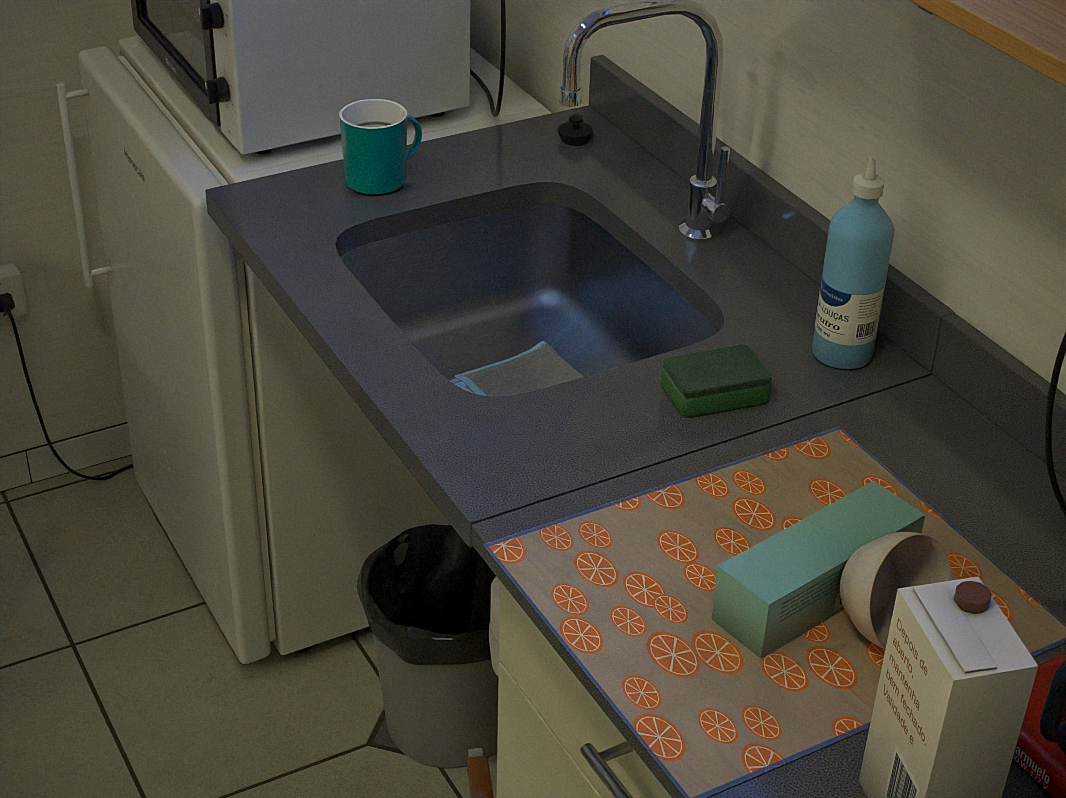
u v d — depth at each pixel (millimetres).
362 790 2404
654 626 1411
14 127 2600
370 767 2440
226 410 2273
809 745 1305
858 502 1457
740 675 1366
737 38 1917
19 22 2517
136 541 2836
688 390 1640
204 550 2551
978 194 1625
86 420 2949
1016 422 1632
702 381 1654
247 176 2129
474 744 2417
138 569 2778
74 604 2705
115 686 2558
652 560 1480
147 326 2495
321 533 2475
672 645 1393
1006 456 1619
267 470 2364
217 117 2184
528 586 1448
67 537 2840
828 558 1395
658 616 1421
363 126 2030
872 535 1421
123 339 2676
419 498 2534
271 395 2297
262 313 2219
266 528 2440
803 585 1368
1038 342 1604
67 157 2482
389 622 2277
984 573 1476
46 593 2724
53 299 2792
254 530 2409
